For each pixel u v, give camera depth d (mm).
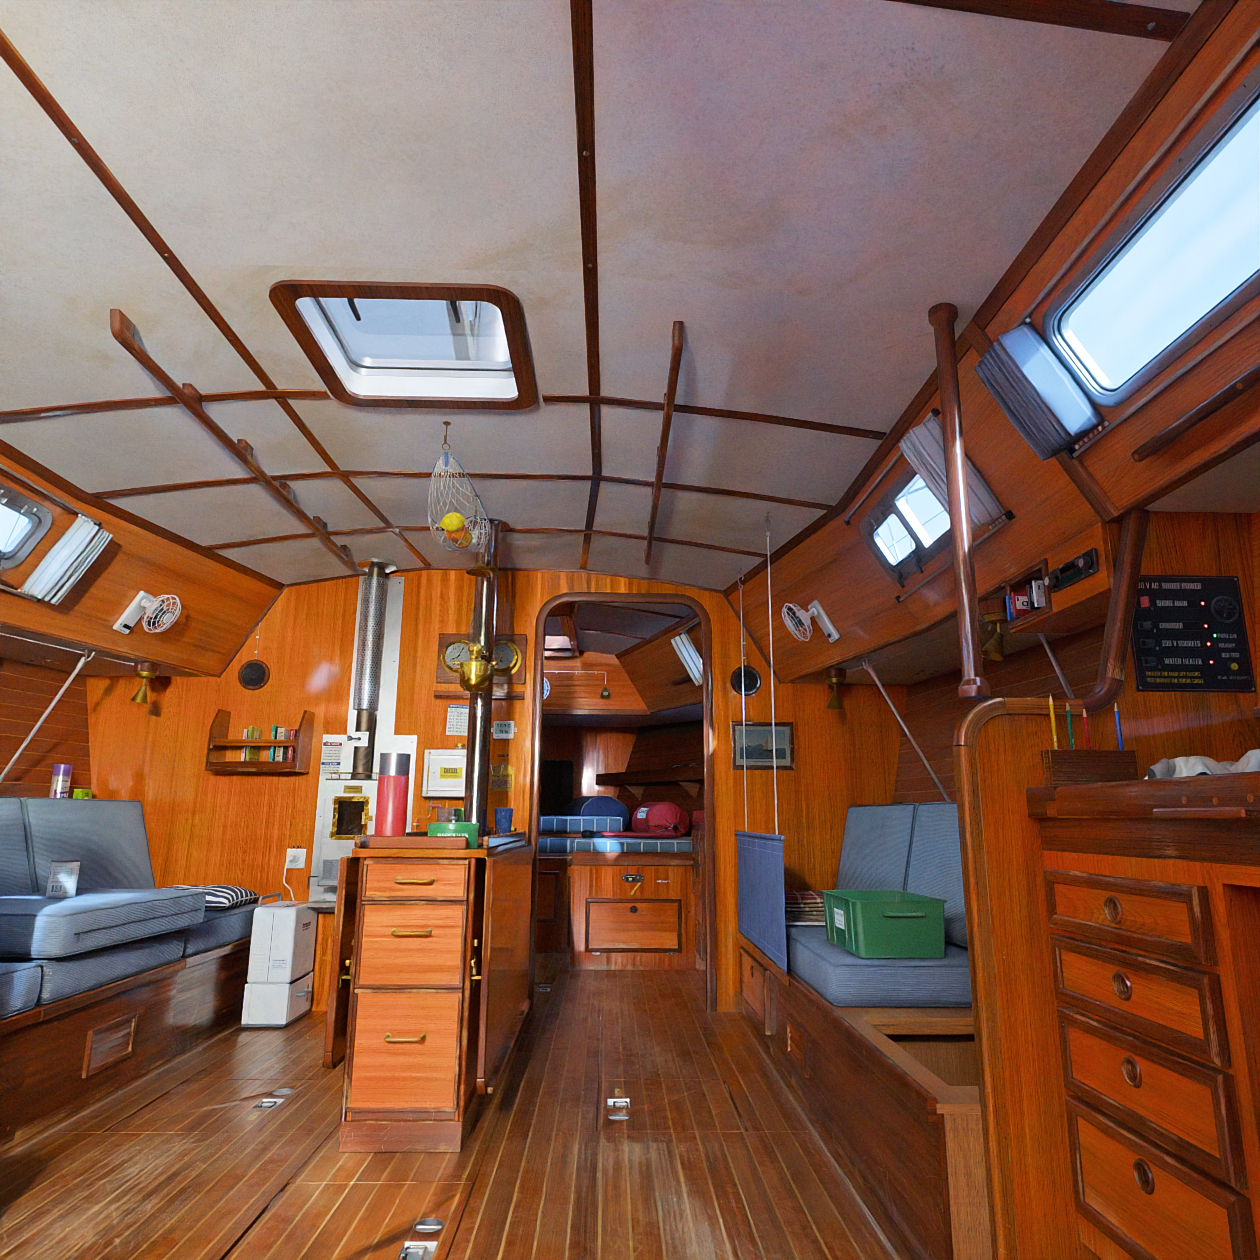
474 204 1620
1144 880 1222
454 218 1658
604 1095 2489
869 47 1237
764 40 1244
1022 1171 1428
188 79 1349
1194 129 1200
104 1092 2450
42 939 2167
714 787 3785
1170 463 1537
